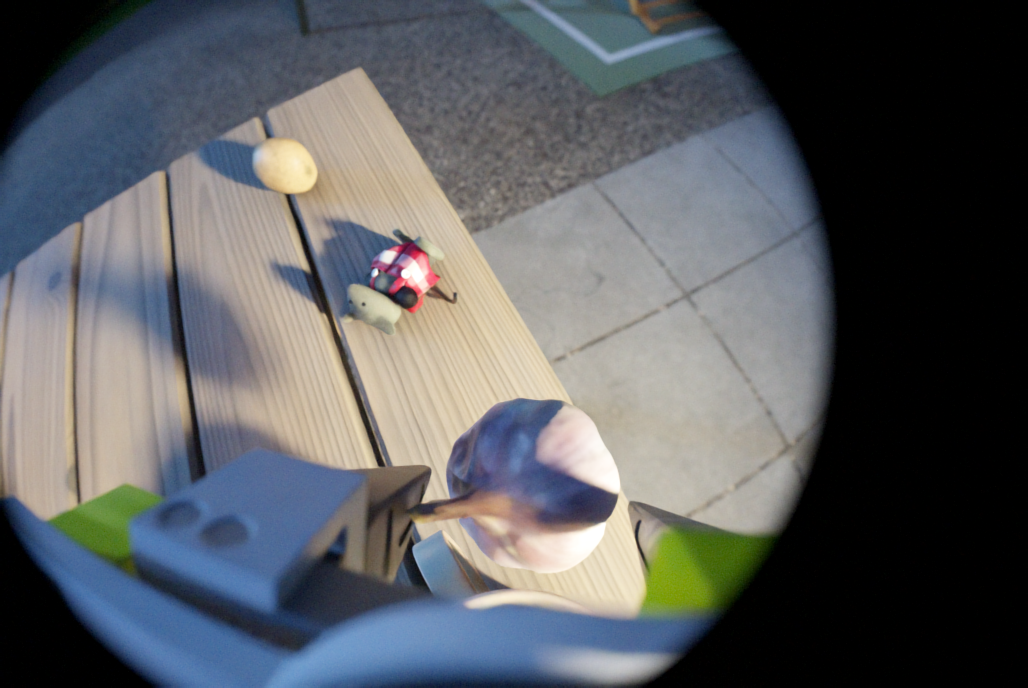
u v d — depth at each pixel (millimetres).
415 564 205
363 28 1768
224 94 1801
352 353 253
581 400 913
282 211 318
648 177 1109
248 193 337
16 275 386
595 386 918
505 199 1188
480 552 193
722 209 1016
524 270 1078
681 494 783
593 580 176
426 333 248
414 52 1594
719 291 933
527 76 1389
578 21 1462
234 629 60
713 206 1026
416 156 310
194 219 340
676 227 1028
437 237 275
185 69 2035
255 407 253
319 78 1665
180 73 2030
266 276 295
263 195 331
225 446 247
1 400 324
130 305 317
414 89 1489
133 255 342
